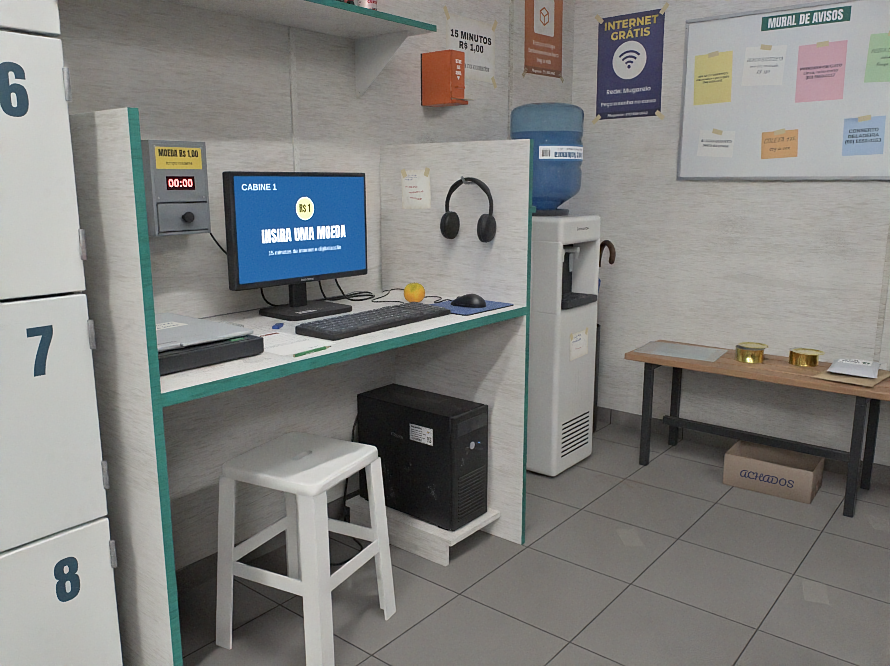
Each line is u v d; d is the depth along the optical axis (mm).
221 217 1983
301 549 1638
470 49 2711
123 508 1384
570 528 2400
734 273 2981
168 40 1806
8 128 1105
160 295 1873
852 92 2618
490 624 1881
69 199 1186
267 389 2101
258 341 1531
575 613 1928
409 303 2041
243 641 1812
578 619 1902
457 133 2714
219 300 2011
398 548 2271
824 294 2784
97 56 1680
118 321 1284
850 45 2600
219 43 1915
